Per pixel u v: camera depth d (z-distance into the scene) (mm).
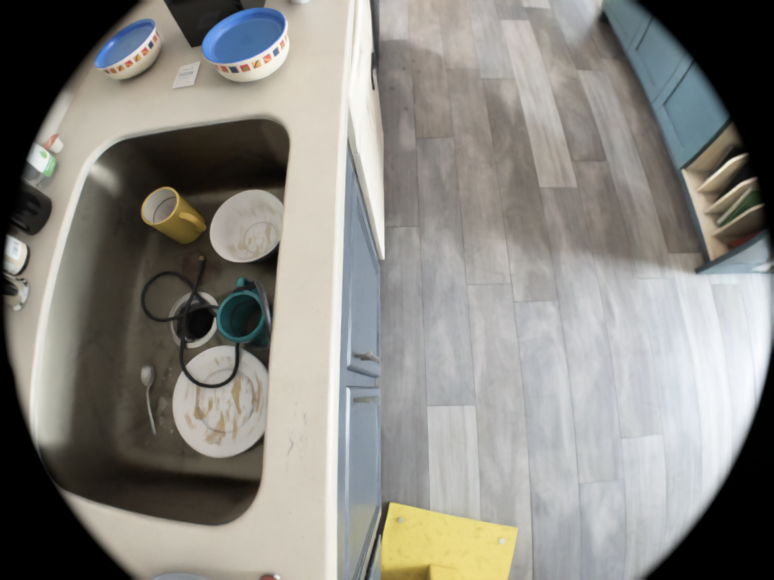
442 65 1705
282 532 343
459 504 1128
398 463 1183
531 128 1551
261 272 649
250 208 654
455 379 1252
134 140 547
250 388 582
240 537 343
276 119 510
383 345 1307
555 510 1096
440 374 1261
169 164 619
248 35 505
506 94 1621
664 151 1475
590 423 1171
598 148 1498
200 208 702
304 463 363
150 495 436
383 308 1349
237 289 526
